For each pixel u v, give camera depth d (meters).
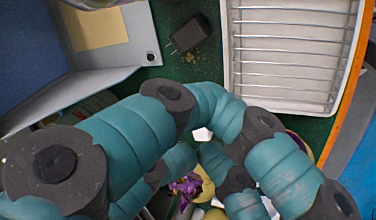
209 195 0.328
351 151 1.053
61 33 0.304
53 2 0.265
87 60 0.324
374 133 0.907
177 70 0.281
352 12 0.145
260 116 0.056
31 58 0.252
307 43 0.189
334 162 1.165
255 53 0.222
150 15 0.234
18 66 0.232
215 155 0.091
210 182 0.326
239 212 0.070
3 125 0.211
